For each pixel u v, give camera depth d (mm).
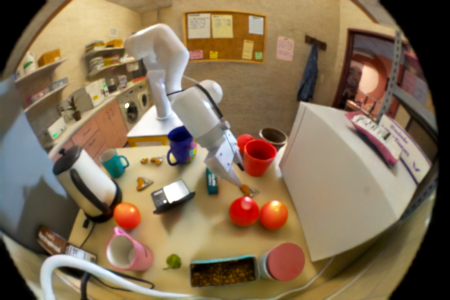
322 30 779
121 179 446
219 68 1262
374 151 143
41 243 95
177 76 353
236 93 1463
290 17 776
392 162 94
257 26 910
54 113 865
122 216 269
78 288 84
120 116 1811
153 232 311
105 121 1455
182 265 250
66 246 133
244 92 1453
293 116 1654
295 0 597
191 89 264
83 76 1258
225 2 743
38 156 177
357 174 140
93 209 276
